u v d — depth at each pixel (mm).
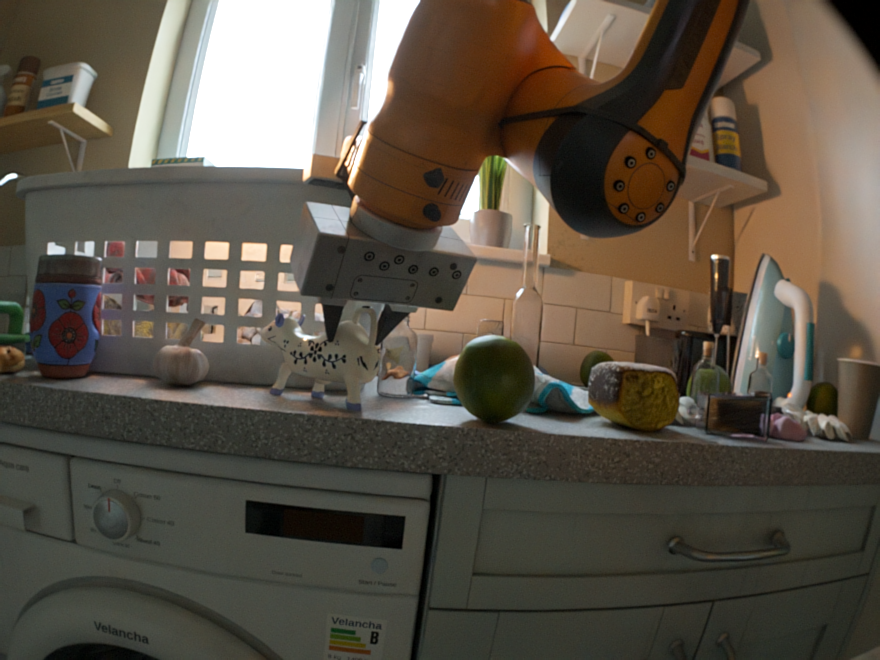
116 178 508
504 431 419
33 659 475
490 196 1022
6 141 920
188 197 530
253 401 460
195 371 504
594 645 481
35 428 489
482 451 421
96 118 911
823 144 619
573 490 463
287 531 484
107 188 522
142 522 490
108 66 977
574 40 884
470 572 474
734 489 459
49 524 495
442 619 480
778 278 647
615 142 250
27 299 959
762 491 459
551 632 480
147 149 1075
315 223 365
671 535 474
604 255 1001
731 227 981
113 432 428
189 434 426
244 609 503
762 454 415
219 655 468
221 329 850
